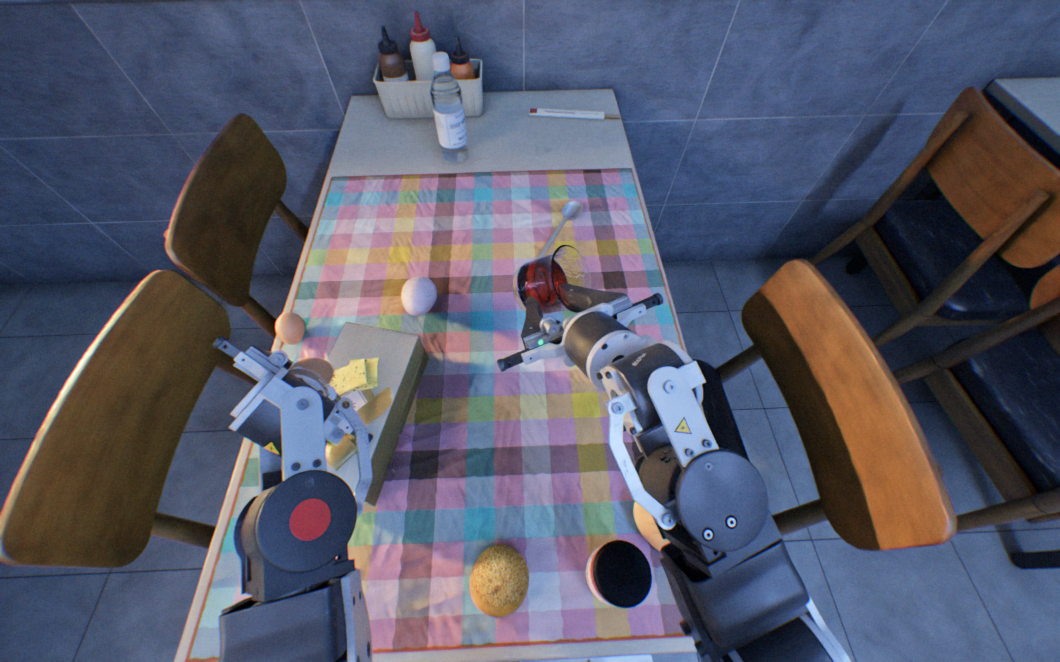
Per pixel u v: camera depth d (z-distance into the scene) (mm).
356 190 912
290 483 285
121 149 1220
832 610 1122
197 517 1248
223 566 537
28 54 1001
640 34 1019
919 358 1520
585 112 1052
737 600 274
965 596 1137
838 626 1103
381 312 742
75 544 569
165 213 1427
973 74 1136
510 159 967
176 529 745
